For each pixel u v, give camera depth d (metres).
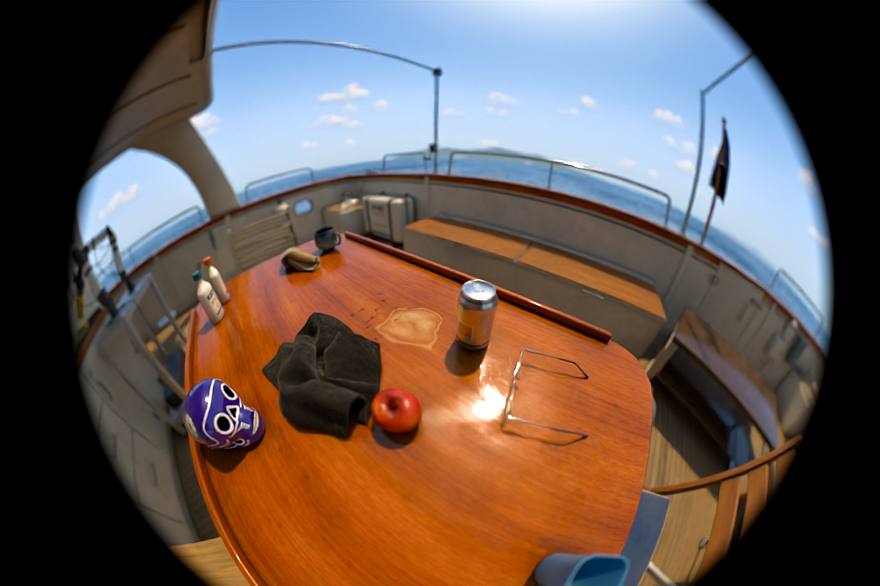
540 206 1.623
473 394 0.315
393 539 0.128
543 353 0.381
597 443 0.221
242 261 0.889
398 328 0.434
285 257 0.631
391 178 2.467
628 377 0.311
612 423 0.243
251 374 0.289
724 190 0.578
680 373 0.806
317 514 0.134
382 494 0.179
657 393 0.885
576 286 1.201
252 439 0.177
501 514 0.160
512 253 1.467
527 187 1.594
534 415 0.278
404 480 0.199
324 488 0.168
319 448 0.216
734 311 0.713
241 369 0.291
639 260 1.271
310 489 0.161
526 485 0.190
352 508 0.155
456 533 0.141
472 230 1.841
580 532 0.115
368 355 0.348
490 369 0.355
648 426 0.217
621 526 0.099
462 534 0.140
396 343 0.400
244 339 0.358
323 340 0.353
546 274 1.285
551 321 0.457
